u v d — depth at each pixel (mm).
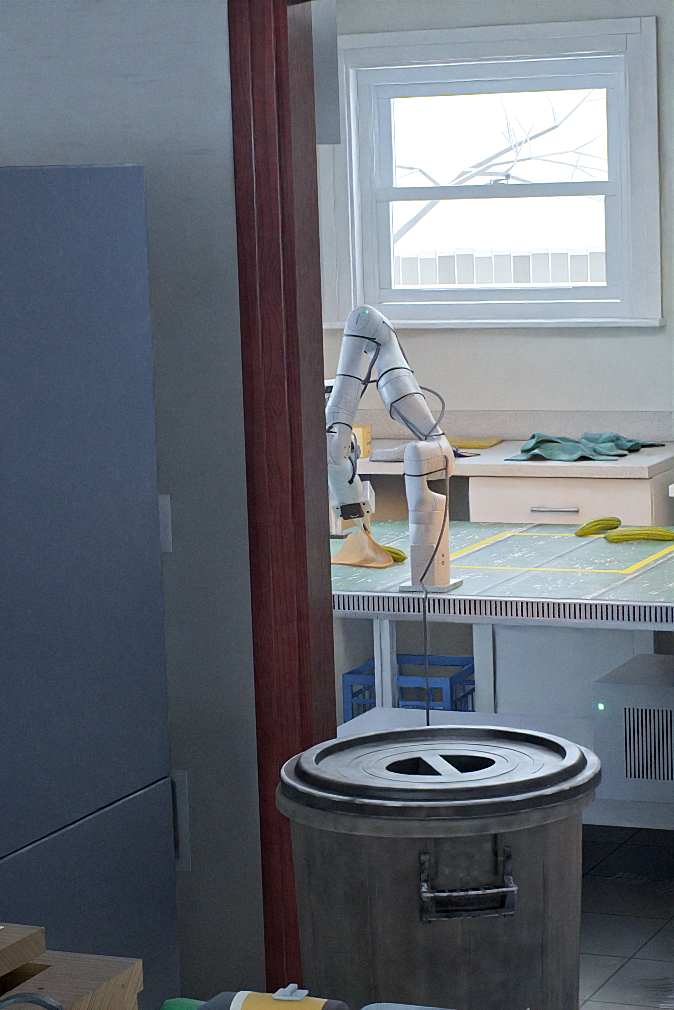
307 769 4230
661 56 7440
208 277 4994
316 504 5025
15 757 4149
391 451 7277
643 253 7526
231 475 5030
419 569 5975
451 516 7887
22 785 4171
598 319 7593
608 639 7133
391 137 7911
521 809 4070
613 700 6065
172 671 5139
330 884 4159
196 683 5121
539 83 7701
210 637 5095
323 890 4175
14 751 4146
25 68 5094
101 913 4421
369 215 7925
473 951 4101
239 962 5165
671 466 7190
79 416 4317
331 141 5253
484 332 7766
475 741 4470
